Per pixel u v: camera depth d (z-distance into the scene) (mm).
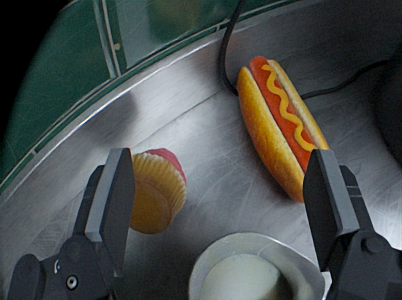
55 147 166
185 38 225
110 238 74
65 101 157
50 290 55
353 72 379
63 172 193
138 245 246
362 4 350
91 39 138
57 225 216
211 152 293
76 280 56
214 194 284
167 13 182
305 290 205
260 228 290
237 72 307
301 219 305
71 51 129
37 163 156
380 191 341
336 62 375
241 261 228
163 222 228
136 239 247
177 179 228
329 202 100
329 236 101
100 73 172
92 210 70
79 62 144
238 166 299
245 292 223
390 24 435
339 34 386
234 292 221
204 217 275
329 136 340
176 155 280
